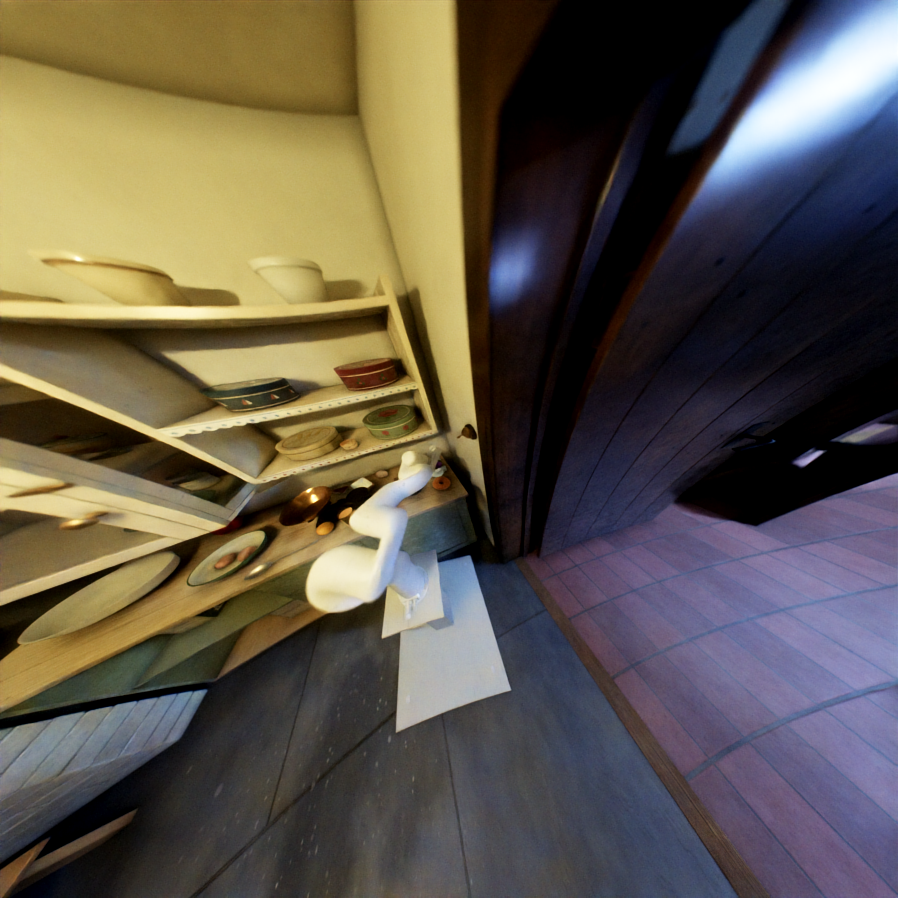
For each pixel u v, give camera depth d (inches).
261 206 23.91
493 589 50.95
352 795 39.06
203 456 26.11
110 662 38.78
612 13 9.11
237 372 30.07
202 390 25.09
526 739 38.84
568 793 36.52
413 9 13.80
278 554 36.26
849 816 35.94
